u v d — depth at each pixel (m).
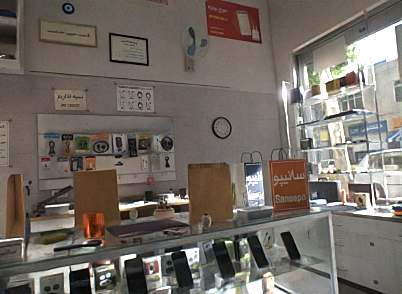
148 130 3.131
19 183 1.008
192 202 1.274
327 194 3.232
